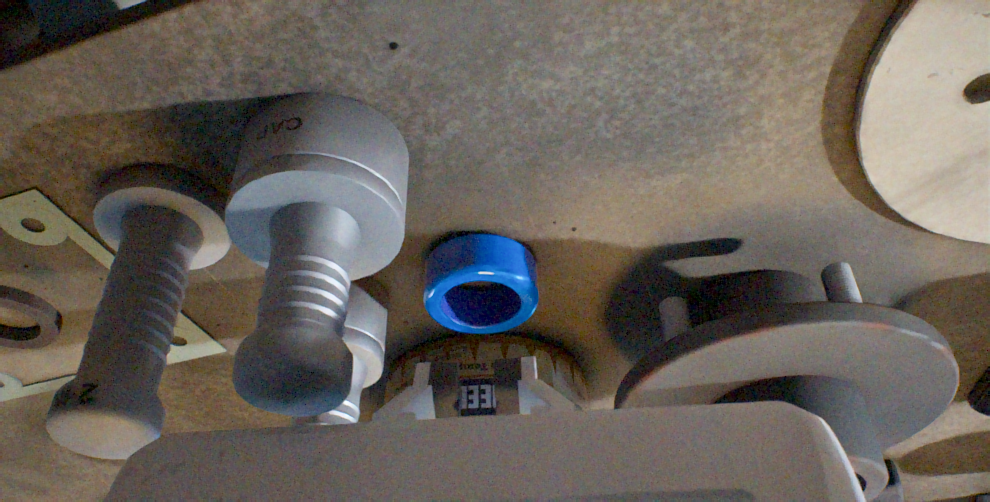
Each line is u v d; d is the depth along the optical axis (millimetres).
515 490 216
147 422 275
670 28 274
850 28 275
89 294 387
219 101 296
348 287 282
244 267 372
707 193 338
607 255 369
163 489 226
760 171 328
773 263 375
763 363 334
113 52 279
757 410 240
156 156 317
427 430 242
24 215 341
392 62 284
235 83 290
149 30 272
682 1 266
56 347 423
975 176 323
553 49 280
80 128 306
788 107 302
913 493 586
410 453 233
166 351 302
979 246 367
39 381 449
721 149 318
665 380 343
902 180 324
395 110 301
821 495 199
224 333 414
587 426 238
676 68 287
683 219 350
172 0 270
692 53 282
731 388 349
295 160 273
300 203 282
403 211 296
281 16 269
